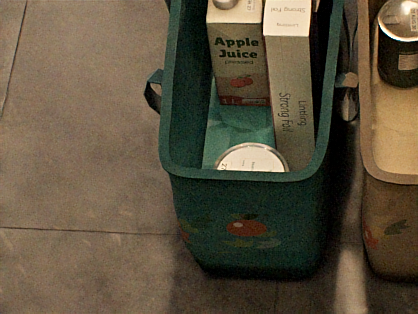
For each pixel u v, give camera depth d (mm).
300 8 1318
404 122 1595
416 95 1614
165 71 1347
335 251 1511
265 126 1614
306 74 1361
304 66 1348
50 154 1630
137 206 1574
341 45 1673
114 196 1585
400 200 1296
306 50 1321
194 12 1532
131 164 1608
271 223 1376
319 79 1485
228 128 1618
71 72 1697
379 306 1467
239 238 1415
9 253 1558
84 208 1581
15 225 1578
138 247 1543
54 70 1702
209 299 1495
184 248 1535
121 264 1533
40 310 1511
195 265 1521
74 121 1653
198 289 1504
